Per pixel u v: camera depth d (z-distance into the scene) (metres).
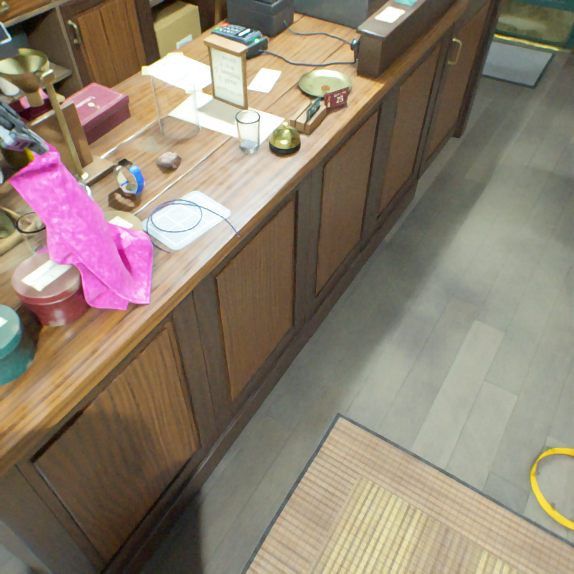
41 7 2.463
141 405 1.275
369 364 2.130
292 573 1.637
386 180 2.299
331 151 1.645
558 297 2.381
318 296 2.120
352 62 1.786
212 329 1.427
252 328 1.671
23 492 1.033
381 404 2.015
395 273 2.460
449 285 2.417
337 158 1.717
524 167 2.997
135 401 1.245
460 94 2.829
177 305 1.225
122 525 1.448
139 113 1.574
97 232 0.996
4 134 0.804
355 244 2.314
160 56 3.278
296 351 2.109
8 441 0.911
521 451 1.911
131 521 1.485
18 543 1.146
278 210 1.511
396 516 1.749
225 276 1.376
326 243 1.955
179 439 1.536
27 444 0.930
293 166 1.427
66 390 0.974
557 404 2.037
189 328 1.317
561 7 3.753
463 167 2.995
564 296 2.385
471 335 2.235
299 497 1.780
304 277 1.888
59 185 0.931
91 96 1.504
